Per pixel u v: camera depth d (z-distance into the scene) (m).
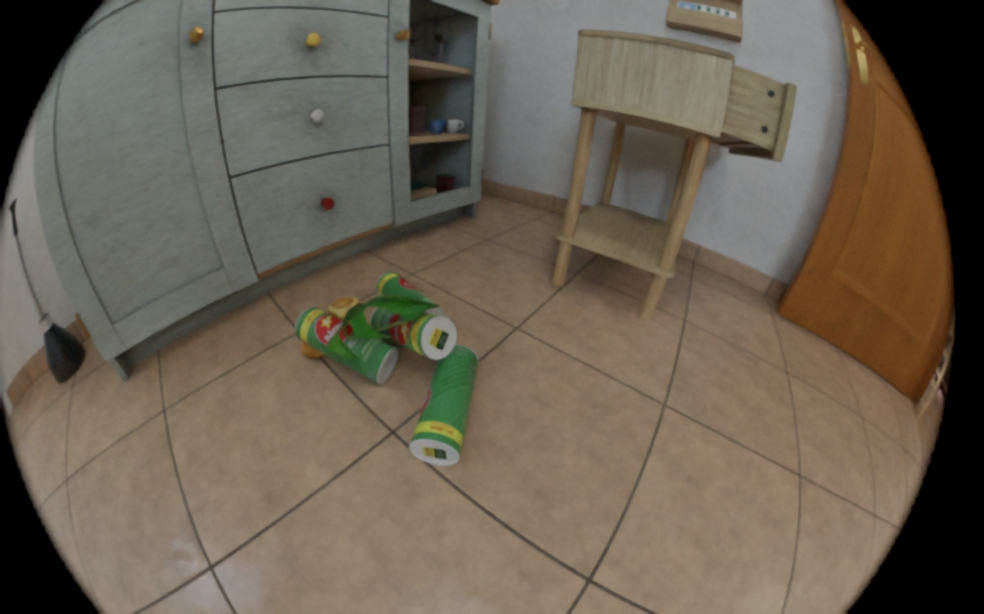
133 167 0.287
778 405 0.429
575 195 0.624
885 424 0.286
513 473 0.367
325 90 0.519
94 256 0.272
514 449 0.398
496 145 1.347
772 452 0.347
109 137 0.220
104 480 0.211
